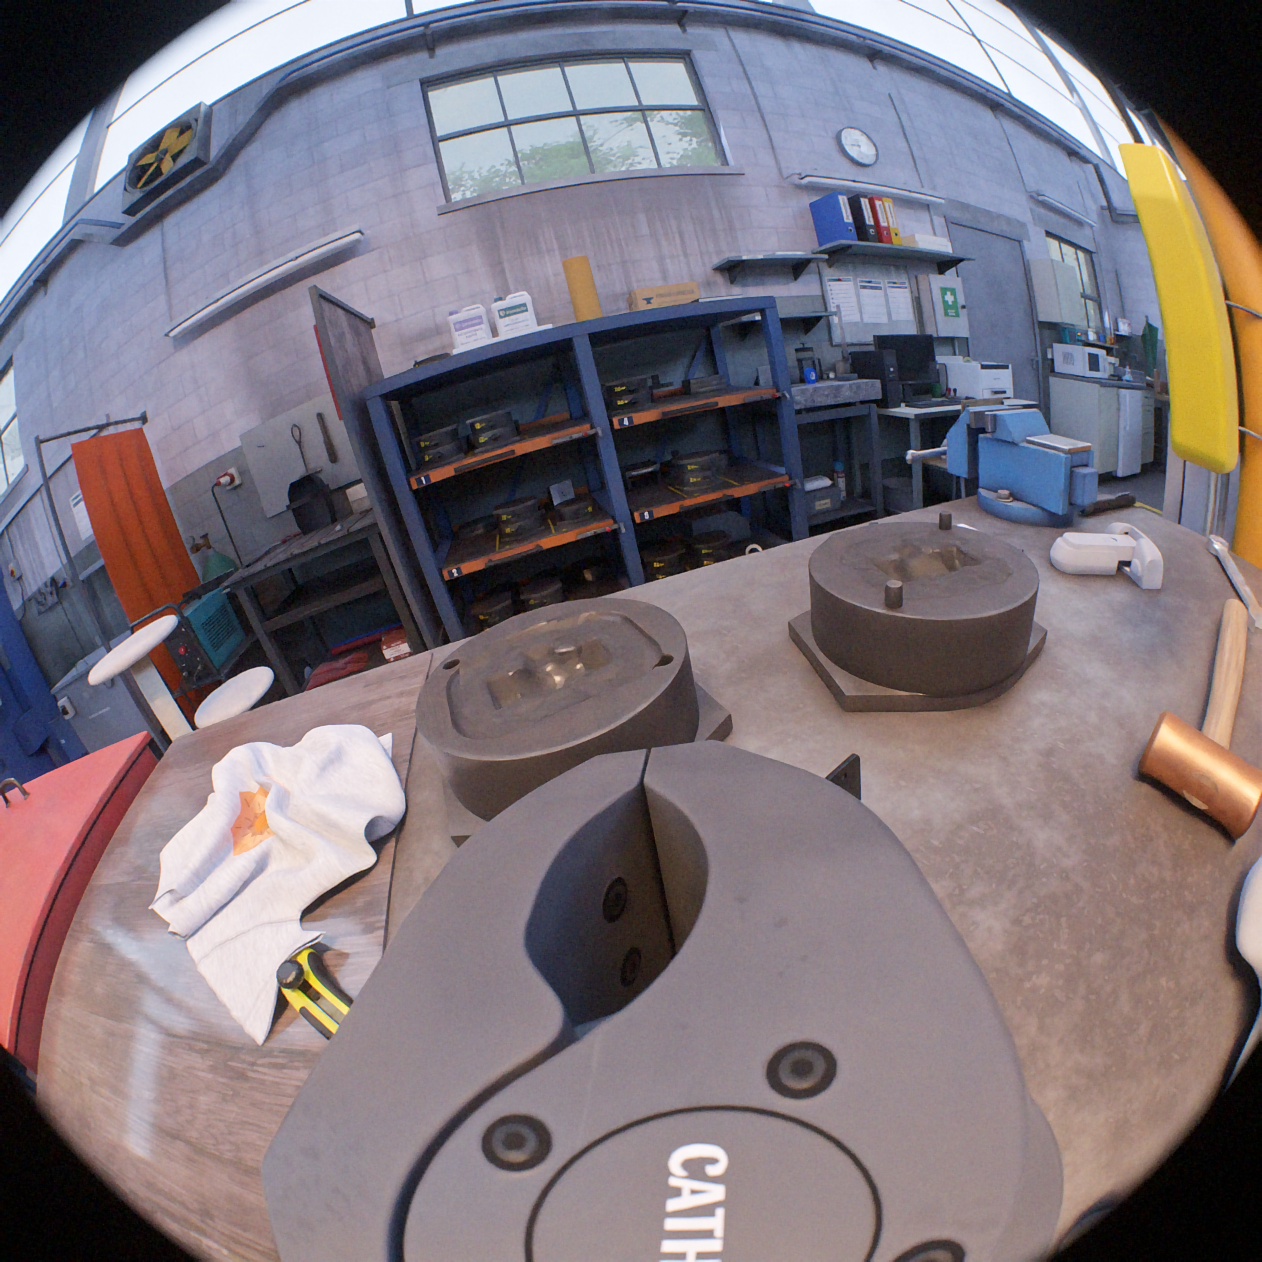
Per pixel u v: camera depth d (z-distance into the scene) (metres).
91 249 1.069
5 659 1.609
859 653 0.314
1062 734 0.239
